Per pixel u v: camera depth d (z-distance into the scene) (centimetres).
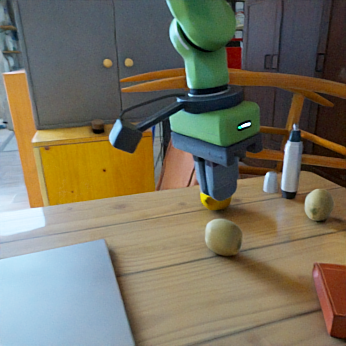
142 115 152.2
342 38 176.4
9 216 53.9
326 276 33.6
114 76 142.7
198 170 37.1
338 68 181.7
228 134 30.2
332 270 34.5
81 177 130.1
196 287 36.2
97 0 131.0
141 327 31.1
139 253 42.8
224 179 36.3
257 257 41.2
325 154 199.8
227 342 29.2
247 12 264.5
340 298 30.5
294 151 53.7
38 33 128.9
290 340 29.2
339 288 31.8
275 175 59.3
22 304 32.9
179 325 31.2
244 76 76.1
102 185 133.8
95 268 38.2
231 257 41.4
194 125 33.2
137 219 51.7
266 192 60.3
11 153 367.4
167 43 144.5
